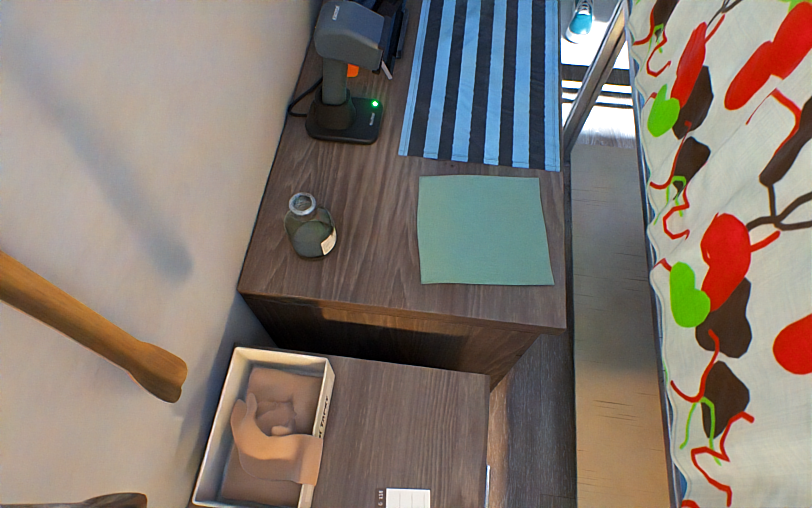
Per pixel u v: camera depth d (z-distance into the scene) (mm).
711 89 635
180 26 459
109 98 373
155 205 453
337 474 614
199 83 507
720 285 555
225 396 587
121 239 409
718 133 601
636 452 1120
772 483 453
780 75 505
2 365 305
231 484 585
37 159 312
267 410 603
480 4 915
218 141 567
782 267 463
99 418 408
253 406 594
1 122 283
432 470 616
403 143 773
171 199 480
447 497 602
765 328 471
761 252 495
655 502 1076
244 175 658
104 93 367
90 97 353
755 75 536
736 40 585
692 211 632
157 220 460
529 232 700
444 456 623
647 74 829
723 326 534
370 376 667
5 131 287
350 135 761
